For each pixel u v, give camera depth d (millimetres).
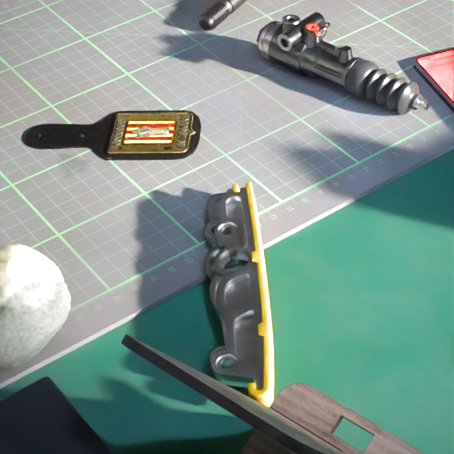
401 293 555
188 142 641
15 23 747
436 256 574
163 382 518
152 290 558
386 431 448
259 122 658
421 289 557
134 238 586
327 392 510
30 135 653
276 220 593
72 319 545
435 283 560
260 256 544
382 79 653
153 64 706
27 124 663
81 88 689
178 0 762
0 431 436
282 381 516
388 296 554
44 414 442
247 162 630
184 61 707
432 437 490
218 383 409
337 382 514
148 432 497
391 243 582
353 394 509
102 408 507
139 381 518
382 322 541
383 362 522
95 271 569
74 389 516
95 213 602
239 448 489
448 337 533
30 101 680
